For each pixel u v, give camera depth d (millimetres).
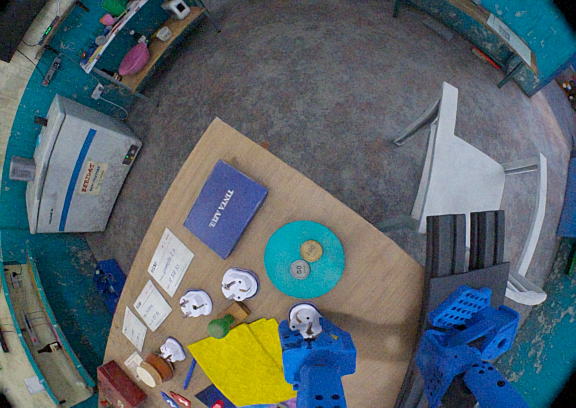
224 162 281
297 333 175
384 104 1093
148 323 319
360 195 1103
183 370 298
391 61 1088
